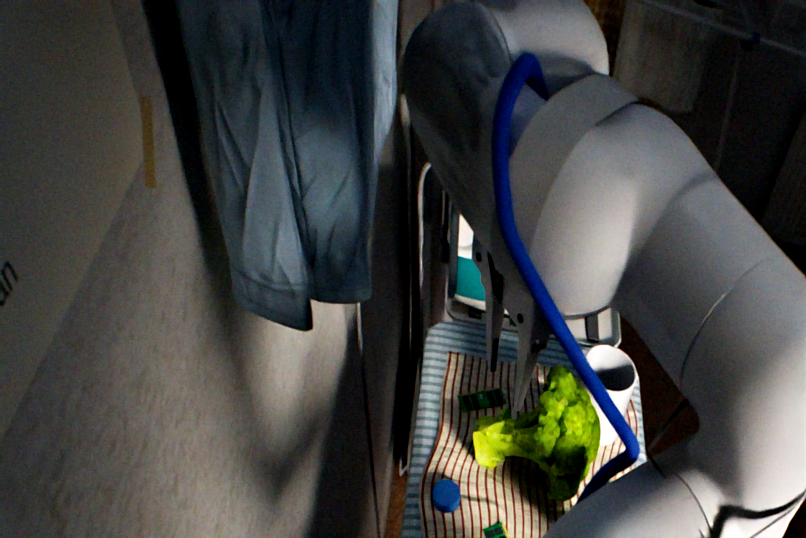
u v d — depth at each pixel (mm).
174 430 488
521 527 879
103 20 361
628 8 1728
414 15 1701
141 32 402
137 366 427
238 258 464
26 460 326
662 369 2438
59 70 326
